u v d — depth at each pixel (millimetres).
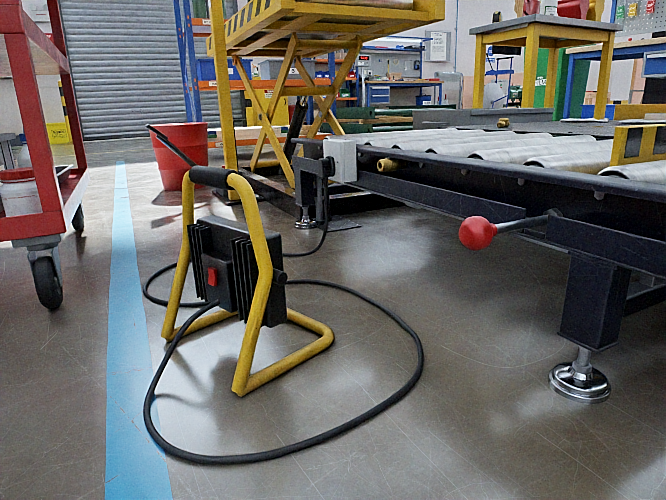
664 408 483
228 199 1685
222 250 613
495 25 2045
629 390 518
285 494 397
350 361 606
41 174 714
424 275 901
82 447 459
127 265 1021
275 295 570
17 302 834
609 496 377
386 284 863
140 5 6609
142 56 6794
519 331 667
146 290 856
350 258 1018
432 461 428
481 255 1006
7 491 402
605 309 464
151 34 6776
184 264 660
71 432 481
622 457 419
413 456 436
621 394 511
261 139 2003
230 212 1521
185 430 482
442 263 965
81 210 1333
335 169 918
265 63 3295
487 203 595
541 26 1912
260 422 492
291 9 1162
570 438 448
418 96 8794
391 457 436
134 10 6597
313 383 560
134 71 6807
